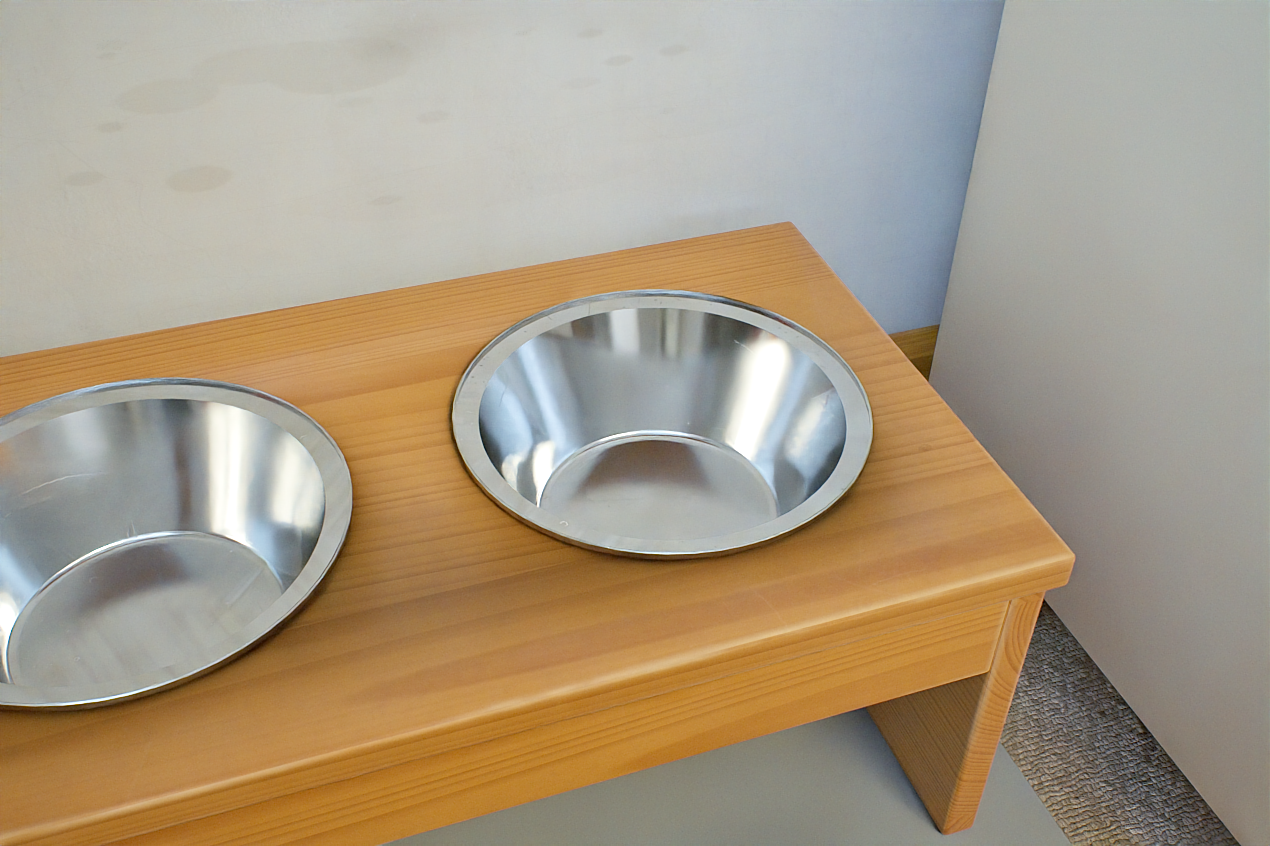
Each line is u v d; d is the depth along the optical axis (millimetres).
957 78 736
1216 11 517
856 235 781
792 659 516
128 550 598
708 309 647
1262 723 573
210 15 580
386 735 449
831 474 555
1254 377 537
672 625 489
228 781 435
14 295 628
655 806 661
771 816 658
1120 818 665
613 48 654
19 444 567
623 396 659
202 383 593
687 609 495
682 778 675
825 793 669
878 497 545
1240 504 559
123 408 585
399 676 468
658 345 653
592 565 512
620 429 664
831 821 656
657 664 475
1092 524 664
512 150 670
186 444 593
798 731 699
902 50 712
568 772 512
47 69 571
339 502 535
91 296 642
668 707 508
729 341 645
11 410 579
